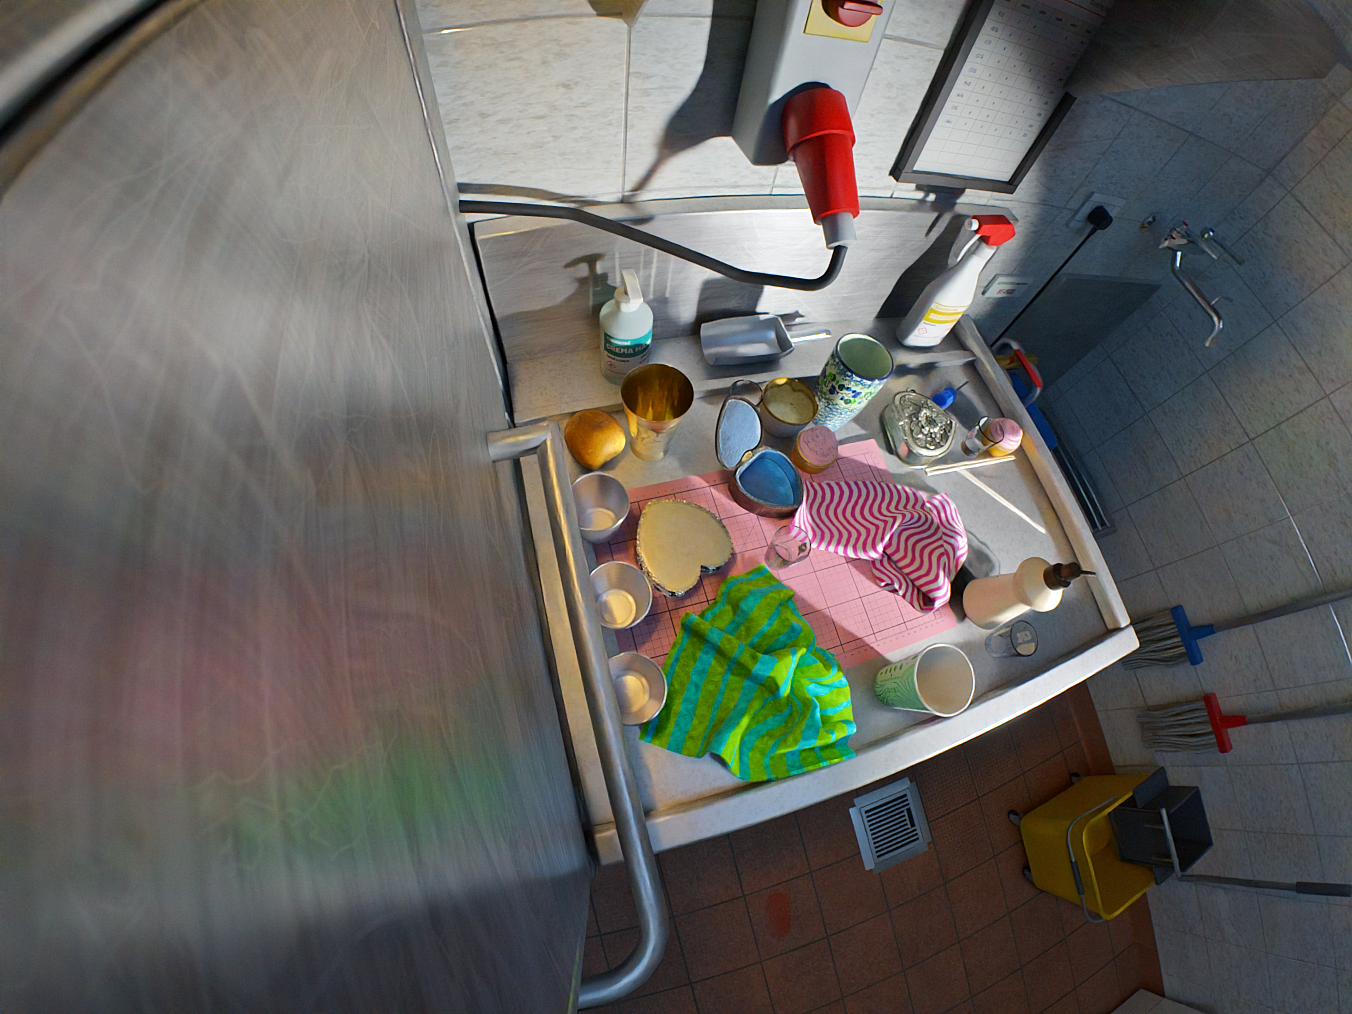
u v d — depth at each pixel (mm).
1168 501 985
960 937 1091
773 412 696
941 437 658
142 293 53
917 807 1247
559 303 635
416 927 94
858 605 596
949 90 434
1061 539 655
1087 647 560
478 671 225
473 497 310
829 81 375
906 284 735
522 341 684
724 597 575
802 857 1196
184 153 60
